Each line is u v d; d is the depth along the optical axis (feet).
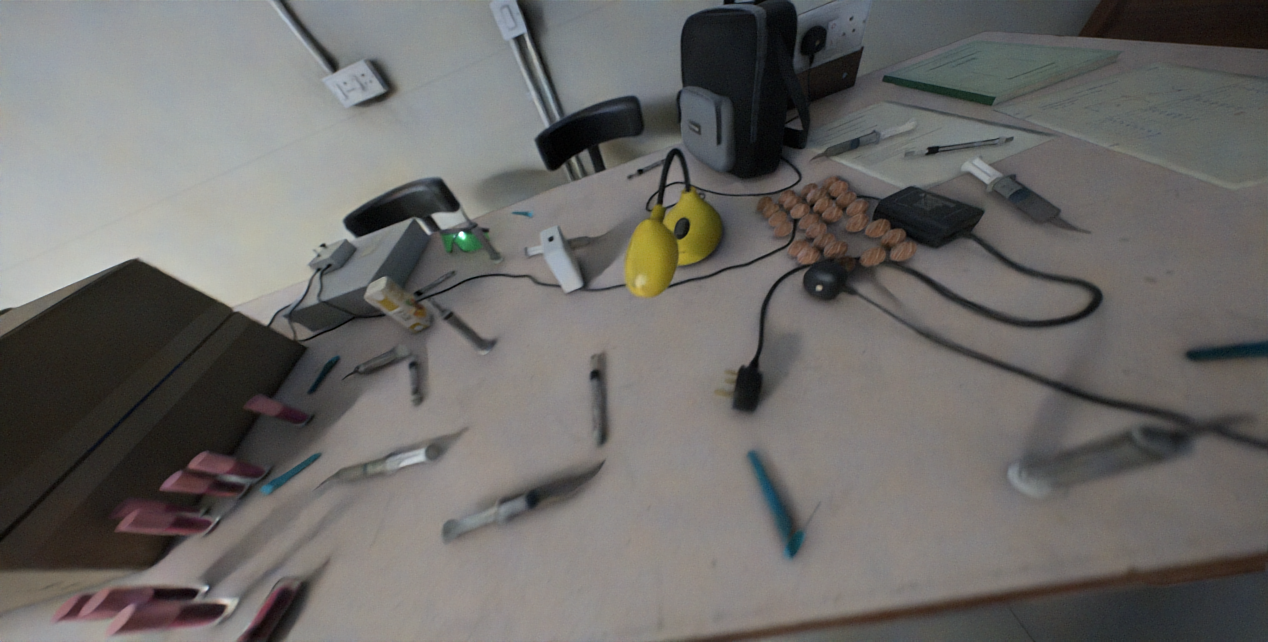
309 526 1.169
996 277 1.018
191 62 3.282
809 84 2.124
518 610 0.814
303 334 2.232
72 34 3.035
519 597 0.832
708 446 0.940
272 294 2.984
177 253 4.769
